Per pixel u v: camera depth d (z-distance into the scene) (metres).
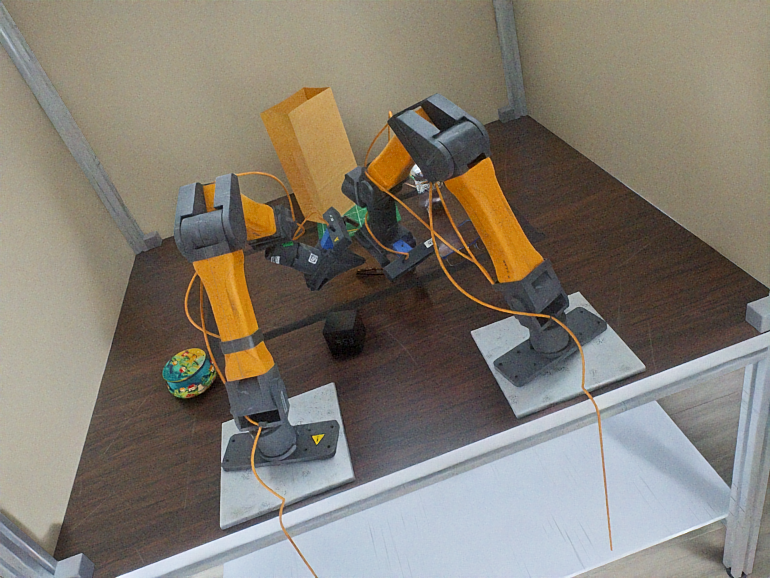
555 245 1.246
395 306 1.227
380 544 1.483
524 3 1.541
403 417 0.983
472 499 1.514
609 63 1.235
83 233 1.470
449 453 0.906
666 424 1.535
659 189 1.220
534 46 1.576
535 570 1.332
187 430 1.098
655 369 0.924
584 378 0.896
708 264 1.078
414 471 0.910
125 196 1.701
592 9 1.225
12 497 0.907
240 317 0.894
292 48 1.590
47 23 1.435
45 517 0.964
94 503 1.016
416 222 1.474
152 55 1.524
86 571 0.888
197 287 1.509
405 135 0.892
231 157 1.710
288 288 1.391
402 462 0.912
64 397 1.137
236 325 0.895
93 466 1.089
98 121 1.579
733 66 0.891
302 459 0.947
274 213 1.121
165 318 1.431
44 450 1.022
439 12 1.626
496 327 1.079
